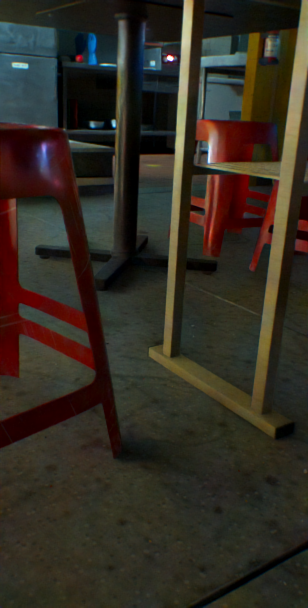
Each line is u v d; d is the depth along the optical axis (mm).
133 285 1617
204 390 1003
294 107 747
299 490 765
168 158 5898
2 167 588
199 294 1564
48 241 2090
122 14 1527
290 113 754
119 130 1644
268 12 1434
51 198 3049
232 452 843
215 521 700
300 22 717
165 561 634
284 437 889
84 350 866
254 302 1519
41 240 2100
